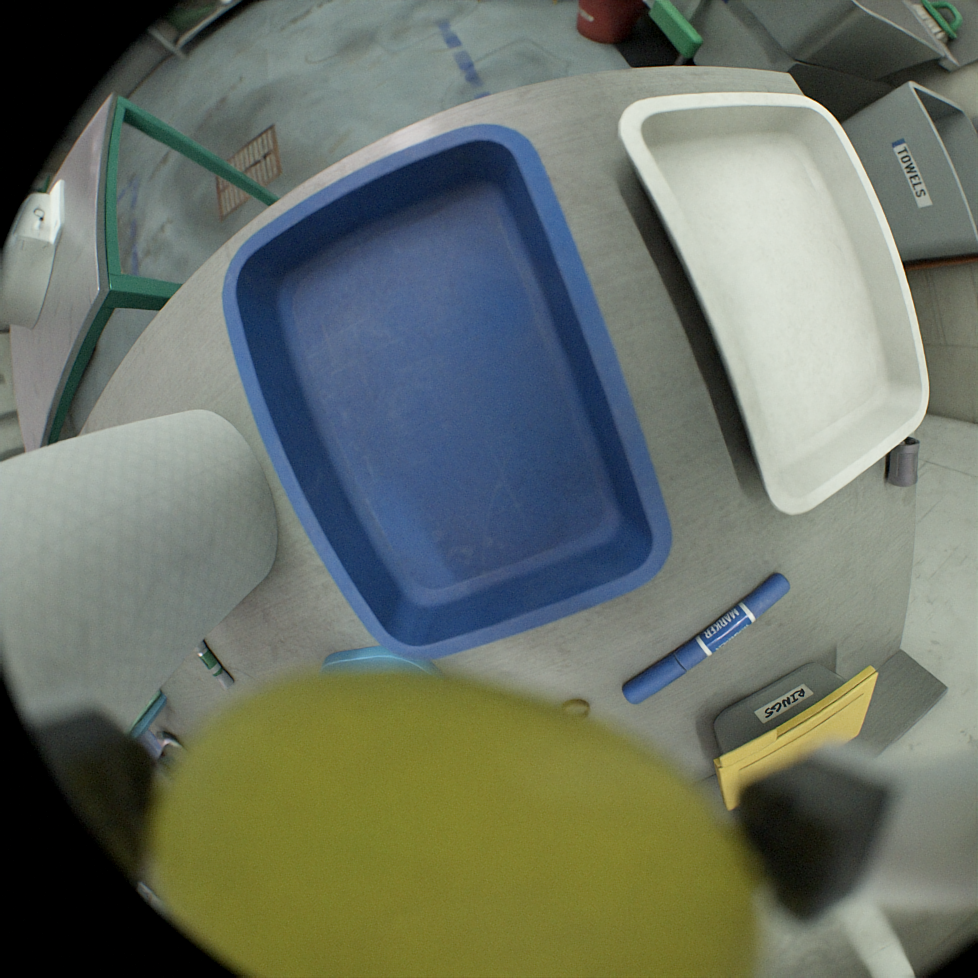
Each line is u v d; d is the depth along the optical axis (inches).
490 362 6.73
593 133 5.92
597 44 29.48
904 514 9.96
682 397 7.63
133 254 22.39
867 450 7.35
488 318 6.53
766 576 9.22
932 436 26.08
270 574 6.97
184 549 3.69
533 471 7.37
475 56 27.80
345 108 26.78
